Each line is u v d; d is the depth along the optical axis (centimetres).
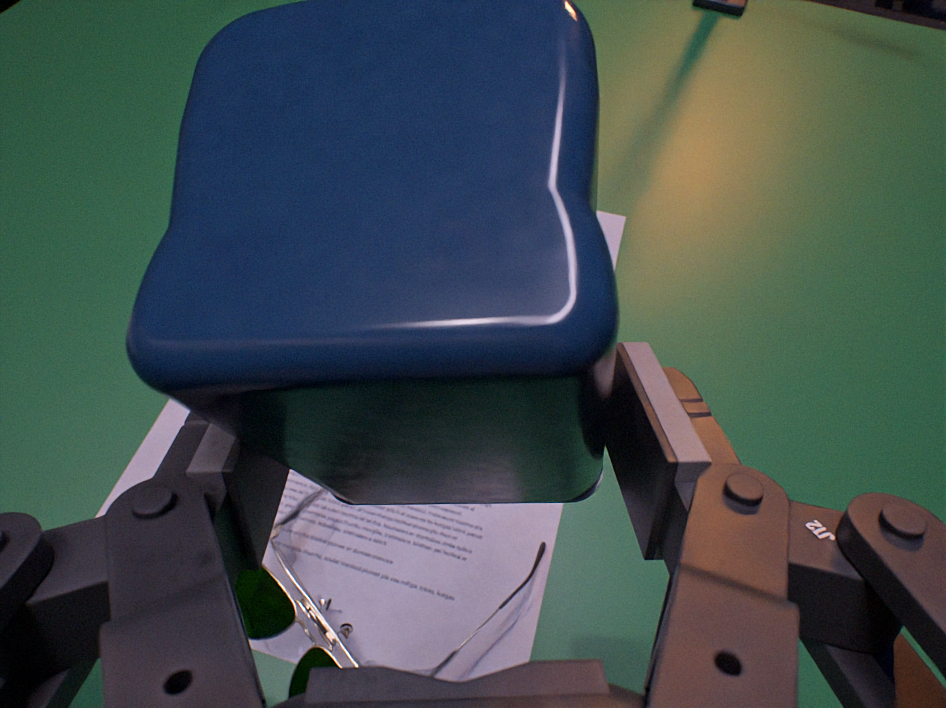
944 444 44.3
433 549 39.9
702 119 63.3
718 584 6.6
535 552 39.9
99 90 64.6
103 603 7.9
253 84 8.2
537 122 7.2
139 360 6.9
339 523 40.7
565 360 6.2
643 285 51.7
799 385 46.7
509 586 38.7
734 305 50.7
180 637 6.0
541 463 9.6
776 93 65.6
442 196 7.0
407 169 7.2
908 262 53.3
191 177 7.7
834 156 60.5
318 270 6.8
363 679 6.4
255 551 9.8
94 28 70.6
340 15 8.5
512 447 8.8
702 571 6.8
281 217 7.2
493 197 6.9
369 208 7.1
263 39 8.5
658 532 9.9
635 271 52.5
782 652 5.9
